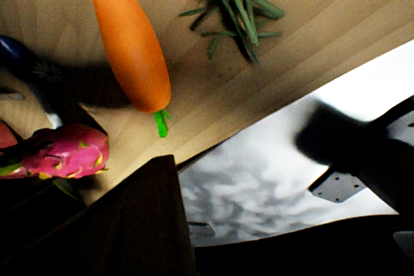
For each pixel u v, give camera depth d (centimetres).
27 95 19.5
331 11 7.3
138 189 5.4
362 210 20.5
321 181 18.7
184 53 11.0
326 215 23.3
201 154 24.0
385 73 11.0
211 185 25.7
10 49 13.5
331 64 8.7
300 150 17.7
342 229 75.2
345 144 15.5
